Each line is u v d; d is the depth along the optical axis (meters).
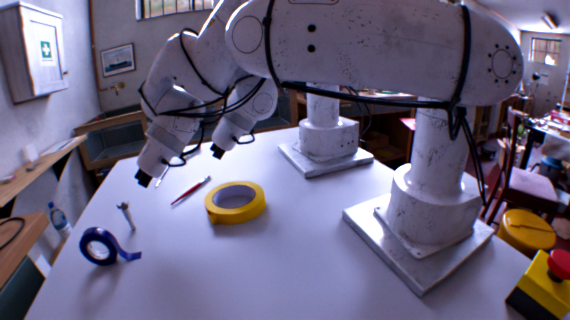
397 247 0.291
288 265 0.298
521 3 2.107
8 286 0.202
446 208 0.249
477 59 0.123
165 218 0.391
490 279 0.220
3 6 0.402
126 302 0.216
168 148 0.350
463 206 0.250
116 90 1.464
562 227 1.120
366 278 0.267
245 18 0.167
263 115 0.421
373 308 0.225
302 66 0.171
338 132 0.550
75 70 1.125
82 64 1.221
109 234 0.269
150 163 0.335
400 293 0.238
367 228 0.334
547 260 0.152
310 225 0.374
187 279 0.268
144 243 0.325
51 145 0.856
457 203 0.247
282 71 0.181
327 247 0.326
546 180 1.011
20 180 0.475
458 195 0.261
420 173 0.278
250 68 0.192
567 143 0.956
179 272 0.278
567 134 0.983
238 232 0.362
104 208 0.409
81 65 1.207
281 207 0.424
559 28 2.451
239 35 0.173
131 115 1.233
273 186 0.495
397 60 0.144
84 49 1.229
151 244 0.325
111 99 1.589
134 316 0.200
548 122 1.379
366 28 0.141
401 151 2.351
